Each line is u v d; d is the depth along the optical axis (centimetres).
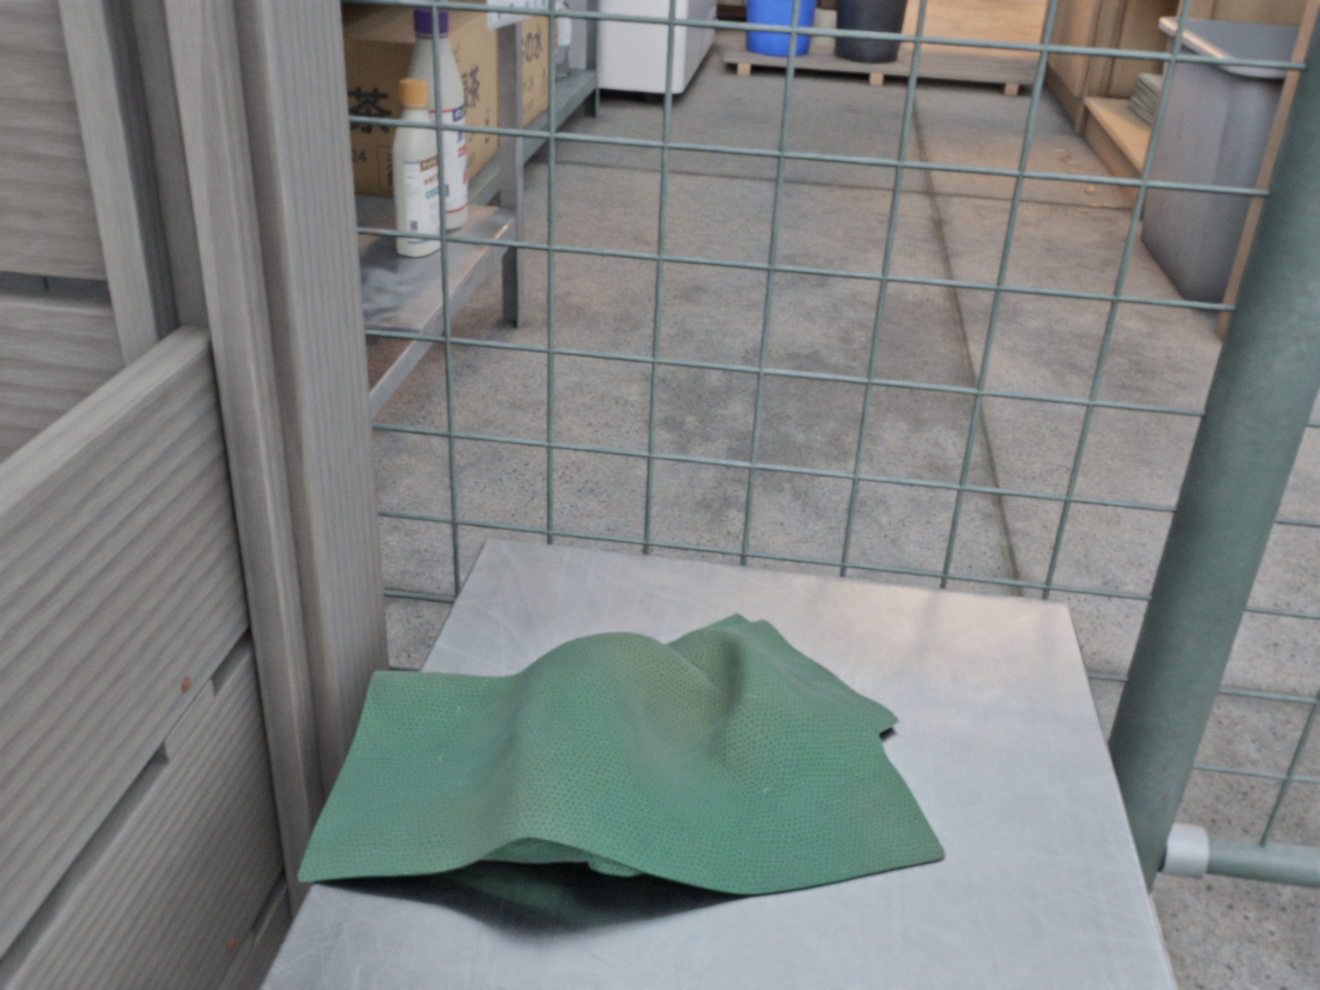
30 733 38.6
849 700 52.8
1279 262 56.1
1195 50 183.0
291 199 46.9
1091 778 50.6
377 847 44.5
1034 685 55.9
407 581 112.7
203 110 42.9
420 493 126.9
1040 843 47.3
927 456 139.9
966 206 231.1
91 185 44.9
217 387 48.7
